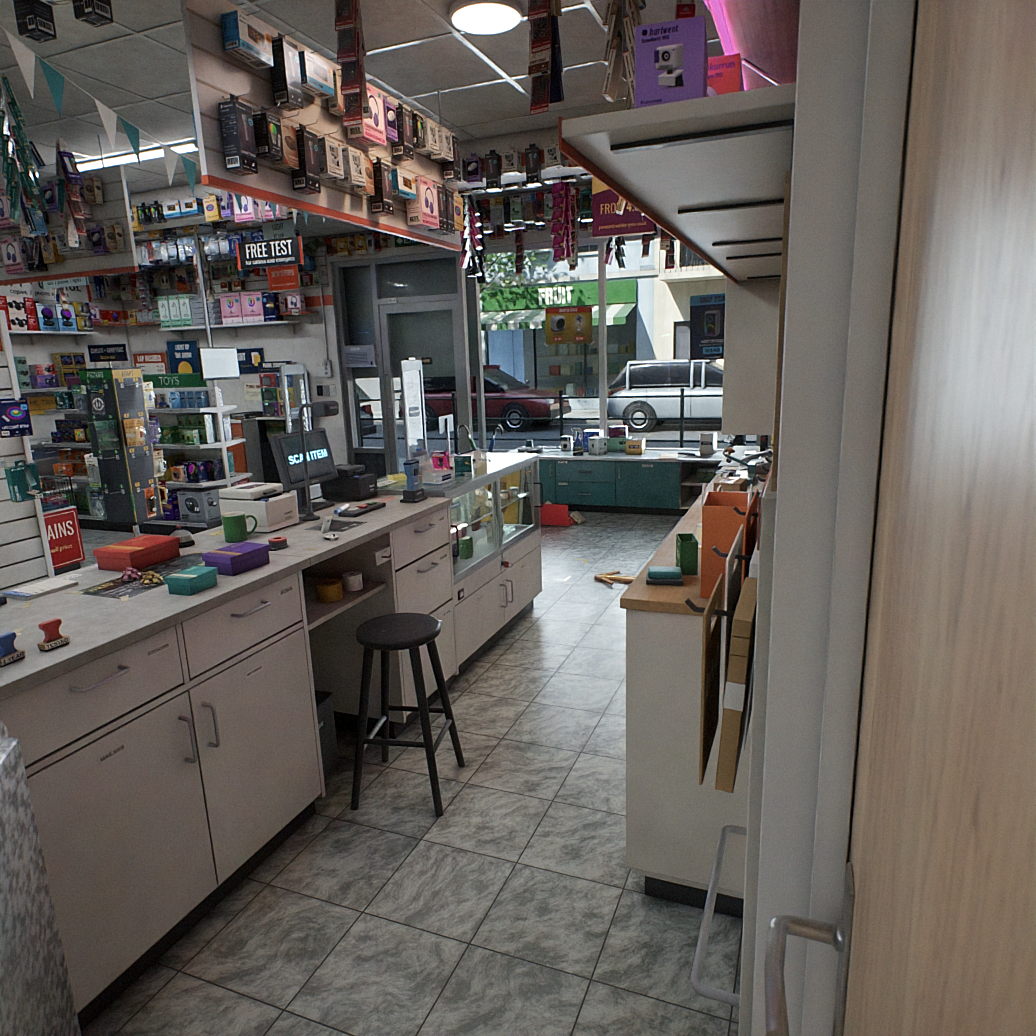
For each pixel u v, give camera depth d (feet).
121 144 14.943
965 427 0.875
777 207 3.931
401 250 25.495
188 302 28.607
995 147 0.802
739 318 8.220
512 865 7.271
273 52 8.571
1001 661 0.660
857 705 2.057
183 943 6.433
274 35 8.731
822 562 2.043
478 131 14.923
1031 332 0.626
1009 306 0.704
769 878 2.321
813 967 2.291
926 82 1.427
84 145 14.918
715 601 3.101
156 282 29.241
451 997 5.793
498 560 12.483
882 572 1.712
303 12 9.603
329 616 8.159
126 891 5.728
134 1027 5.628
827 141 1.812
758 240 5.063
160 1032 5.578
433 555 10.155
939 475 1.032
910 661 1.201
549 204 20.118
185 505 21.707
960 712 0.814
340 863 7.389
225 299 27.890
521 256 22.784
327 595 8.516
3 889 3.910
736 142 2.662
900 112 1.711
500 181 15.384
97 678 5.390
